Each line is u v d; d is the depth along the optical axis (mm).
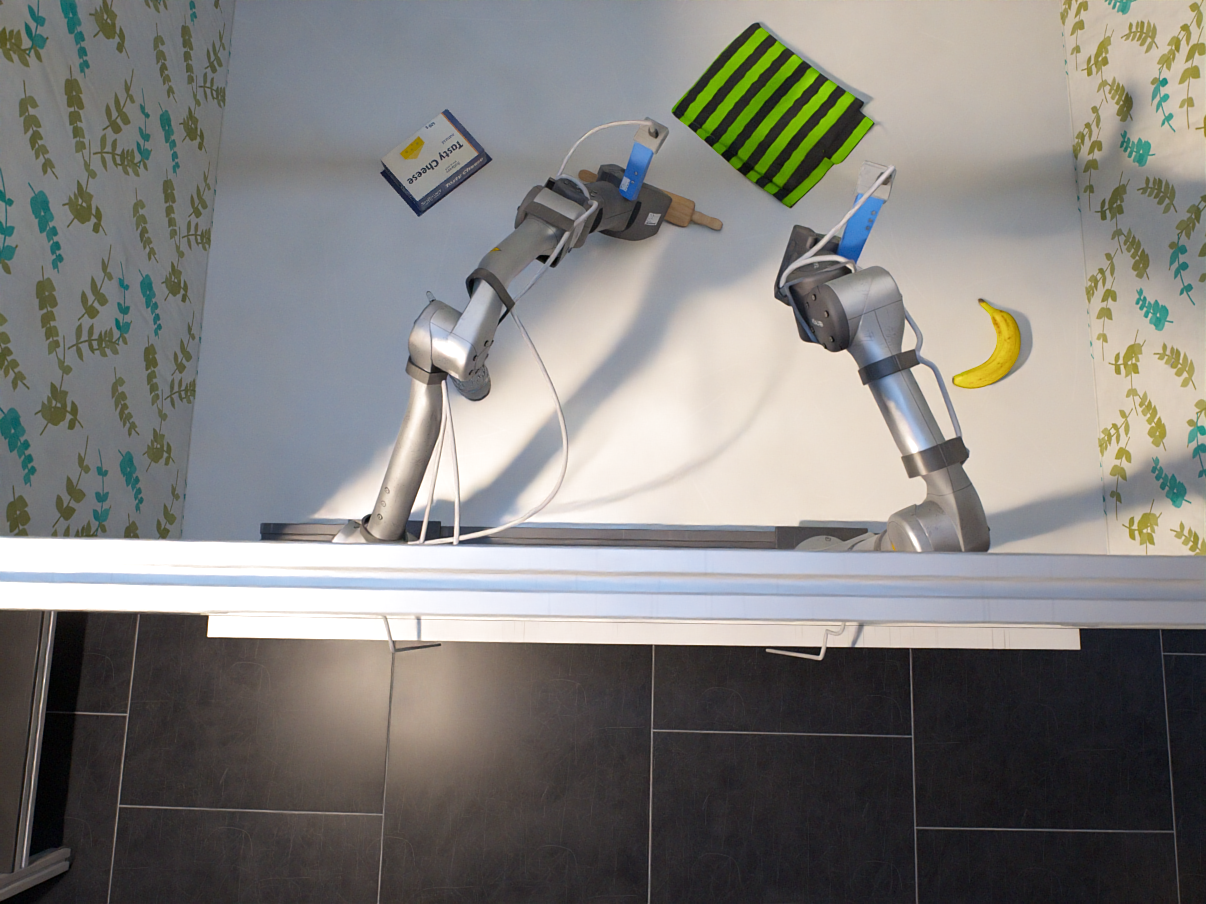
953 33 1503
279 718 2069
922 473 797
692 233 1433
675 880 2019
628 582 517
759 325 1408
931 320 1413
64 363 1033
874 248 1433
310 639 2101
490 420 1376
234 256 1417
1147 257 1263
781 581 519
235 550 509
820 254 978
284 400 1377
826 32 1500
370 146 1453
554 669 2097
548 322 1404
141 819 2026
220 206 1431
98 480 1109
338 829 2029
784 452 1373
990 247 1436
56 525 1022
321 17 1492
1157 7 1243
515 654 2102
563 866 2021
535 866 2020
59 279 1019
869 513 1359
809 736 2078
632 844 2031
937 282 1425
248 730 2064
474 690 2086
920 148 1465
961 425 1384
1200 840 2048
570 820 2039
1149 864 2037
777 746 2073
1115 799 2061
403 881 2011
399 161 1405
